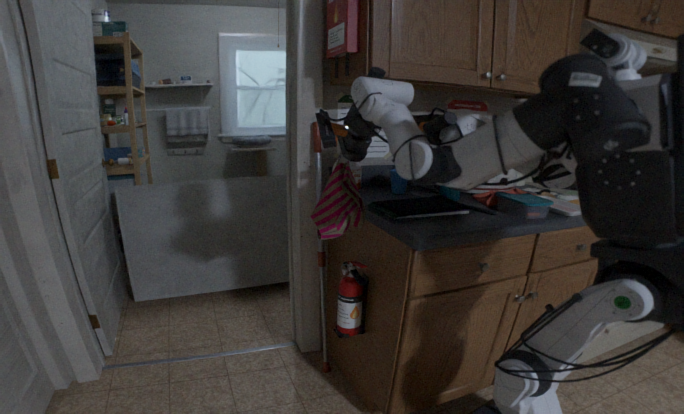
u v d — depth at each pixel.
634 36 1.229
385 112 0.724
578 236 1.158
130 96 2.051
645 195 0.491
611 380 1.416
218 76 3.349
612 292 0.574
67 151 1.370
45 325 1.274
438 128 0.853
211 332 1.853
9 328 1.107
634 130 0.380
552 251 1.132
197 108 3.291
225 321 1.963
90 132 1.773
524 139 0.488
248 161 3.746
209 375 1.519
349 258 1.351
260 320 1.987
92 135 1.802
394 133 0.701
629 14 1.277
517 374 0.755
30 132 1.090
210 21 3.129
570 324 0.661
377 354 1.210
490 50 1.131
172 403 1.330
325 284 1.630
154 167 3.459
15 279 1.141
